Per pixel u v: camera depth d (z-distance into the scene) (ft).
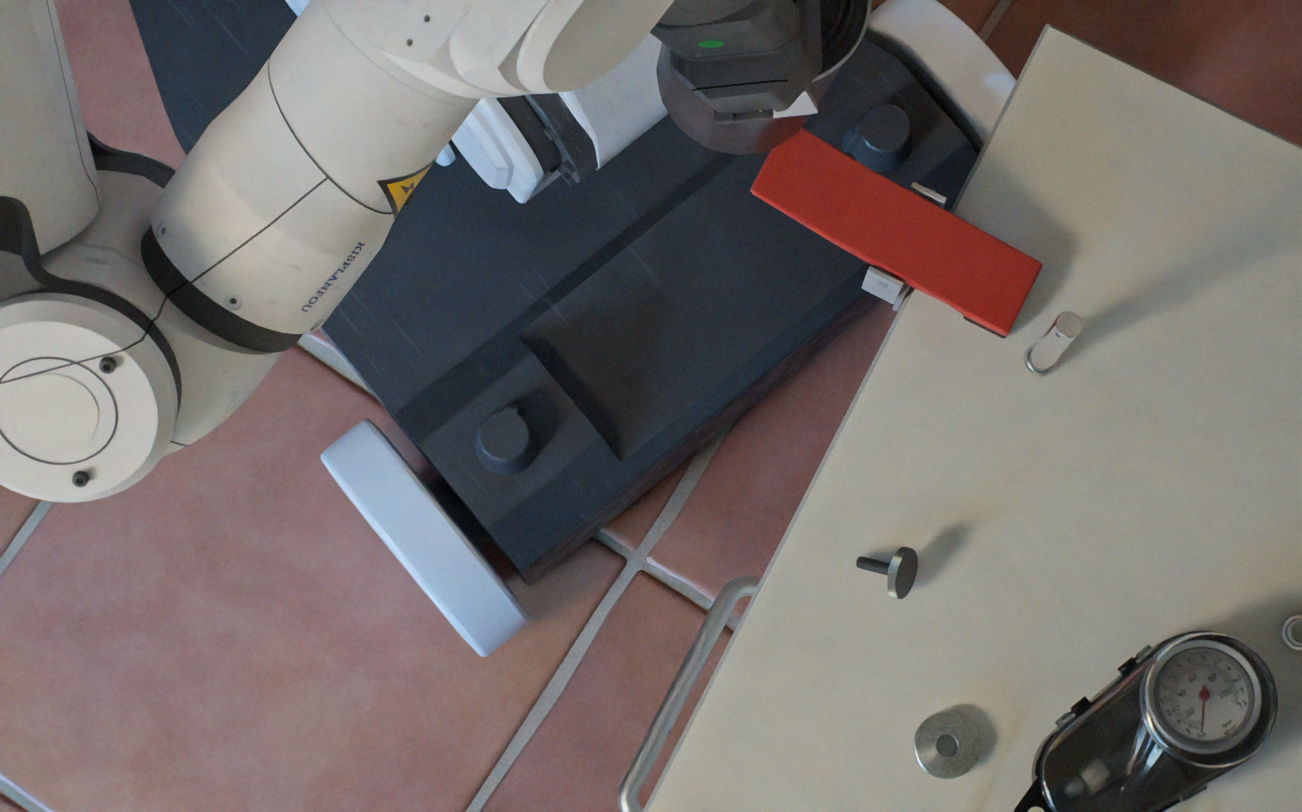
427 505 6.083
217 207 2.810
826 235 3.876
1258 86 6.926
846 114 6.197
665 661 6.672
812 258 6.208
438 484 6.336
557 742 6.638
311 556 6.721
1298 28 6.953
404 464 6.130
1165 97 4.006
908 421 3.921
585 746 6.636
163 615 6.696
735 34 3.103
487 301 6.266
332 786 6.621
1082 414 3.922
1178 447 3.913
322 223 2.806
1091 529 3.893
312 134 2.763
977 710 3.848
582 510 6.134
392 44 2.697
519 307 6.263
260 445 6.771
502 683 6.664
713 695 3.853
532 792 6.617
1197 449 3.913
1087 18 6.960
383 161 2.783
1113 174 3.985
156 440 2.826
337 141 2.761
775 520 6.734
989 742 3.840
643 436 6.136
